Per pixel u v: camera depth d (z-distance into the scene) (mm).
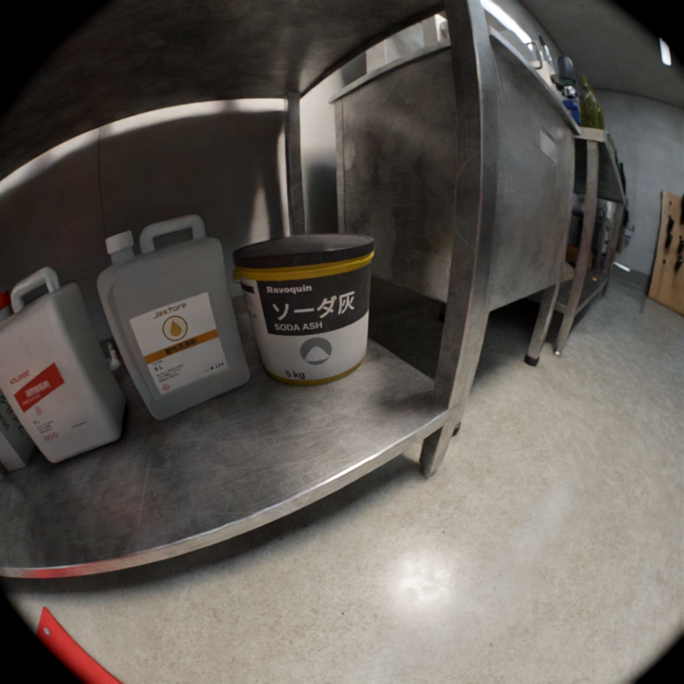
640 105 898
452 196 385
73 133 211
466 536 375
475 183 232
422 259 497
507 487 450
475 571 313
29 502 133
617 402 606
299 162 595
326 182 770
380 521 419
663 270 1616
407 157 426
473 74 161
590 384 704
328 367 430
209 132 498
